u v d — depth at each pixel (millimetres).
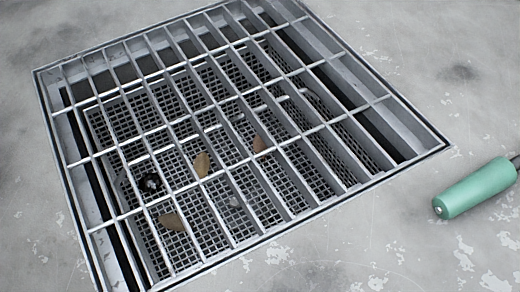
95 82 687
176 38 716
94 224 512
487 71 595
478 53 618
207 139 548
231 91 615
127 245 469
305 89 647
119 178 586
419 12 682
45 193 510
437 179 493
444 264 432
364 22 673
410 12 683
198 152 829
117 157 776
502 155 508
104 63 688
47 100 609
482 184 449
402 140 535
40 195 508
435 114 552
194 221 742
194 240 465
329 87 694
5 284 441
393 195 484
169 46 707
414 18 673
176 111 805
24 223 486
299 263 442
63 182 517
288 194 762
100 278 443
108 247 493
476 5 689
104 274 459
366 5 699
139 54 696
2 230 481
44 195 508
